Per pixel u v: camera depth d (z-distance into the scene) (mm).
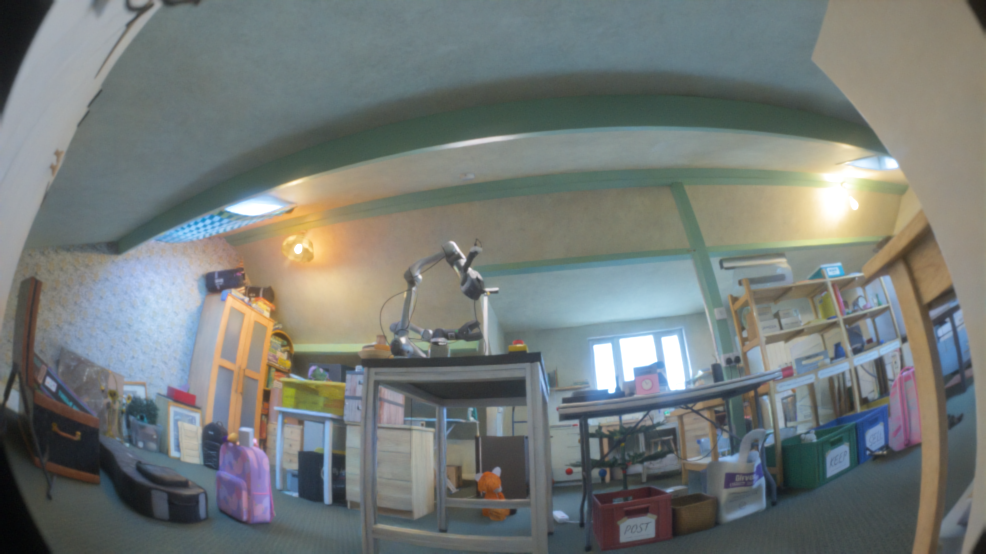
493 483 2235
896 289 327
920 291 269
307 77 757
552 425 4000
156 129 619
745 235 3050
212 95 631
